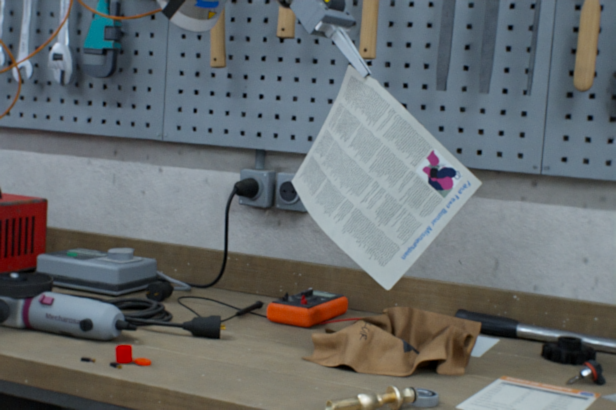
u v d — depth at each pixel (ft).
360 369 5.157
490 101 6.186
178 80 7.116
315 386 4.849
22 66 7.502
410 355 5.324
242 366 5.122
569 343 5.634
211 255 7.117
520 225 6.311
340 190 5.121
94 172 7.660
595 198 6.108
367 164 5.078
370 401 4.463
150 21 7.184
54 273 6.762
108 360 5.073
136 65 7.257
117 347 5.054
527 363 5.560
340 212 5.101
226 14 6.922
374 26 6.293
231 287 7.065
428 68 6.500
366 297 6.638
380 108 5.085
